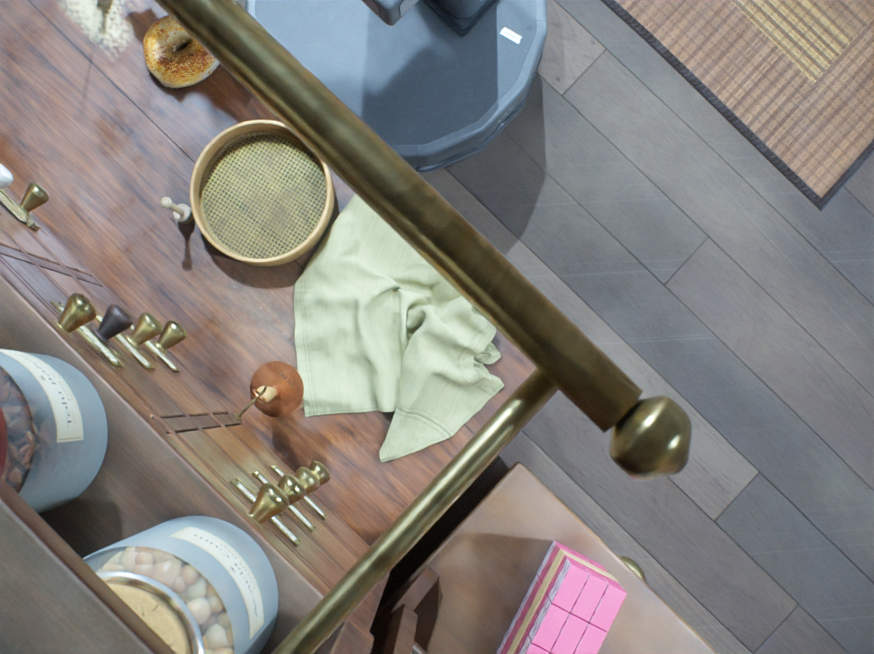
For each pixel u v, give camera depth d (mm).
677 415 509
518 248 2454
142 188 1554
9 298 870
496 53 2225
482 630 1568
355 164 515
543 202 2458
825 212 2456
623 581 1570
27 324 869
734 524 2428
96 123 1558
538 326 511
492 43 2226
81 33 1564
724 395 2440
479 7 2202
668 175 2460
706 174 2460
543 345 511
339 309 1529
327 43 2226
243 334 1546
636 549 2426
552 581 1408
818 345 2444
